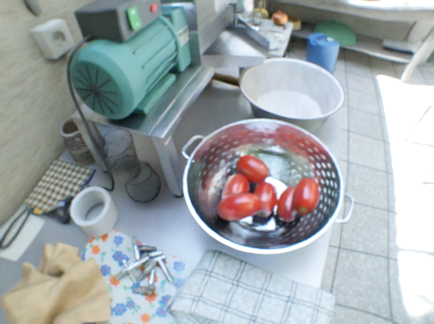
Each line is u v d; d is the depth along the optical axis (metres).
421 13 1.754
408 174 1.475
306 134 0.527
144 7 0.376
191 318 0.389
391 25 2.258
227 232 0.477
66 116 0.690
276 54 1.263
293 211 0.474
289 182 0.558
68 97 0.678
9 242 0.498
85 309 0.382
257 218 0.536
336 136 0.676
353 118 1.847
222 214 0.464
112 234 0.520
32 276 0.388
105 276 0.457
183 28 0.500
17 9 0.487
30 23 0.511
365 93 2.061
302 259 0.469
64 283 0.380
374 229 1.258
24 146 0.567
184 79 0.536
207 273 0.427
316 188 0.454
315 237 0.380
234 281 0.421
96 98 0.414
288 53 2.520
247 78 0.722
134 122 0.456
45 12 0.534
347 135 1.731
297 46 2.637
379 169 1.521
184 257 0.487
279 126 0.552
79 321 0.365
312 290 0.401
